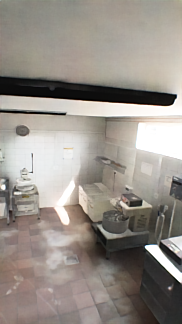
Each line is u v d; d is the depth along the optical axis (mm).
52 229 3776
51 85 723
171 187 2507
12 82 683
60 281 2534
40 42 362
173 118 2563
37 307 2163
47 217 4241
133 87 779
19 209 4115
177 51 380
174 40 331
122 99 836
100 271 2737
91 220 4186
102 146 4757
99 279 2593
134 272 2739
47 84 720
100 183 4895
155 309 1976
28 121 4085
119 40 340
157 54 401
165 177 2791
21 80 690
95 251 3168
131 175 3663
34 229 3745
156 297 1955
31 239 3422
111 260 2969
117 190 4219
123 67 505
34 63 499
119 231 2943
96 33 317
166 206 2759
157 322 2043
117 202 2989
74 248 3225
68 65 507
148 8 243
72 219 4199
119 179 4116
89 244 3349
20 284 2460
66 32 317
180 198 2367
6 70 580
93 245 3326
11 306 2161
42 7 249
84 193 4321
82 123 4451
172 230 2693
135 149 3469
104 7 244
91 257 3020
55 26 298
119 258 3022
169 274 1734
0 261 2851
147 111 2180
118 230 2933
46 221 4067
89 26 295
